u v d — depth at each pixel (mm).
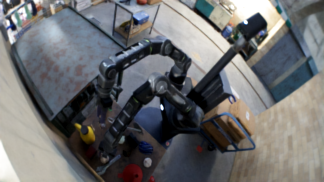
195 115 680
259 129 1877
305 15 1111
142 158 927
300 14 1272
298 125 975
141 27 2331
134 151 930
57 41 824
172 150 1853
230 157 2121
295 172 743
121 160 880
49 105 648
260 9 2722
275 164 1152
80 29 930
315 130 620
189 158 1880
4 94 219
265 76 4065
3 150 110
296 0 1314
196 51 3013
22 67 659
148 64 2339
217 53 3381
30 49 727
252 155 1725
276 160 1168
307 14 1023
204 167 1893
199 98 942
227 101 1543
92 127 841
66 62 782
